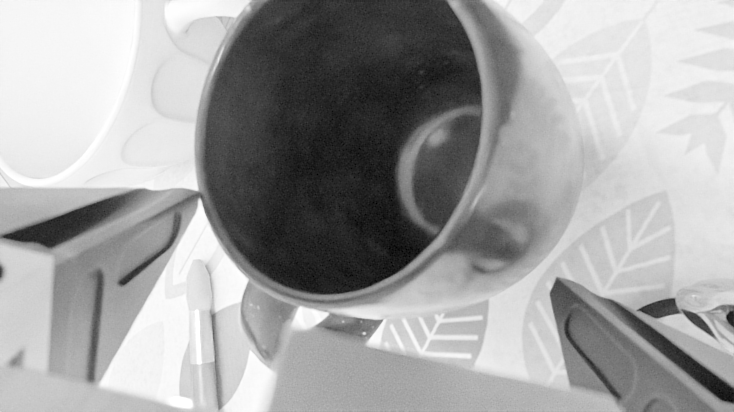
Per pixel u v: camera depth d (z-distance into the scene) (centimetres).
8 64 25.6
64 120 27.0
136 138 20.7
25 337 6.2
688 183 16.2
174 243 11.4
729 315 13.6
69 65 27.5
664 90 16.6
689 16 16.4
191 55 21.0
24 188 9.3
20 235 7.5
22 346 6.2
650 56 16.8
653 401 8.6
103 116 28.2
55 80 27.1
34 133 25.5
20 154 24.1
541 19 18.7
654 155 16.7
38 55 26.5
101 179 22.3
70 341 7.6
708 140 15.9
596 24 17.7
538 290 18.4
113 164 20.9
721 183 15.7
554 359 18.0
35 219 8.0
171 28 20.0
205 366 25.1
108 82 28.6
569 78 18.1
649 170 16.7
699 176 16.0
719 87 15.8
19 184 35.6
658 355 8.9
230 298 25.8
